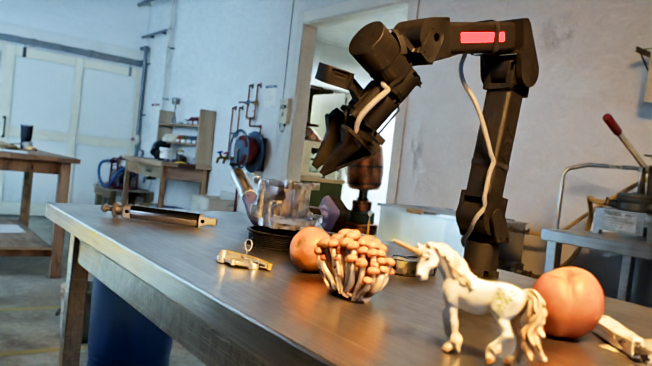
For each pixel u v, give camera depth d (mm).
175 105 6723
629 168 2375
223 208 5525
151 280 841
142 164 6306
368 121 877
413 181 3771
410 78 876
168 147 6564
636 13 2706
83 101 7489
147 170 6066
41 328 3168
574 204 2884
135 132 7887
